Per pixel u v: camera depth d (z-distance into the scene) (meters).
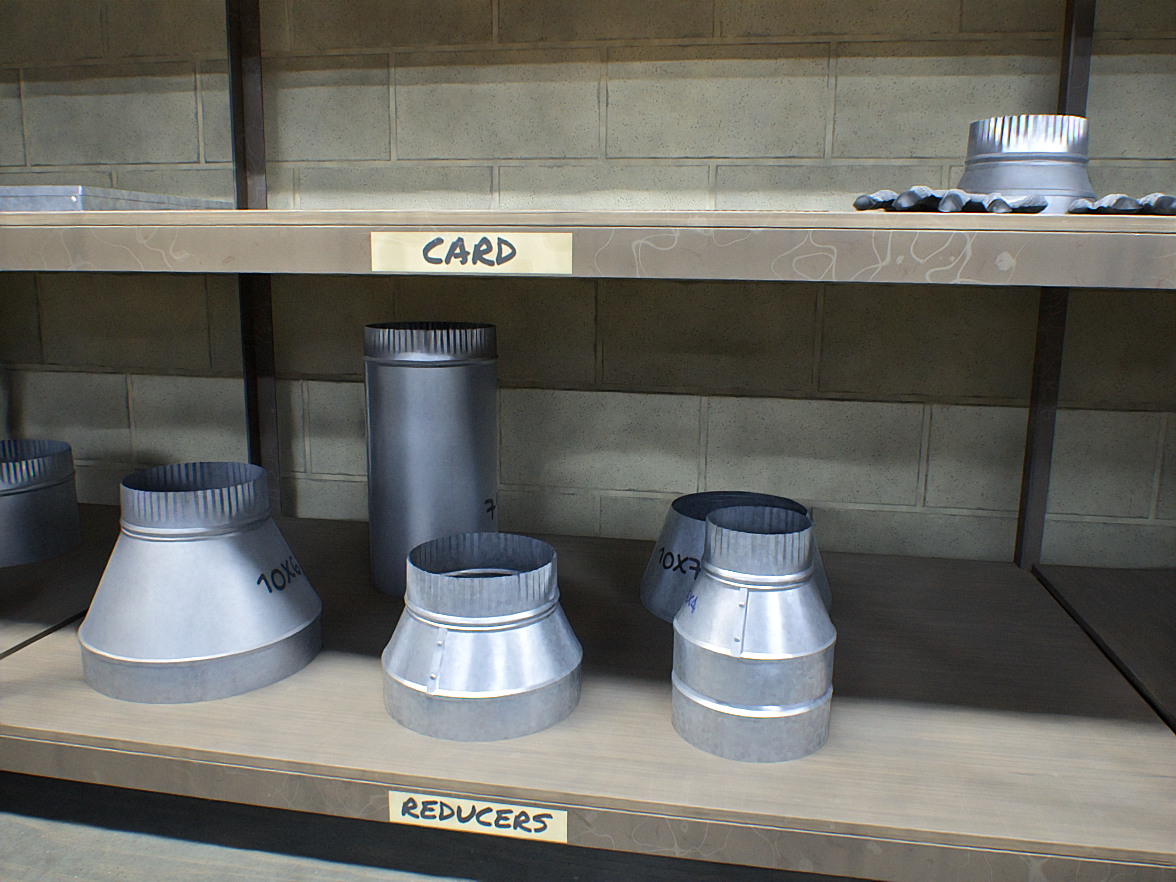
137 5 1.538
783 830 0.746
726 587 0.832
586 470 1.548
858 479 1.473
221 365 1.629
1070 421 1.401
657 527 1.544
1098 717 0.911
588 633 1.111
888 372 1.435
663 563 1.175
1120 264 0.628
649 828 0.767
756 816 0.749
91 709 0.900
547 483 1.564
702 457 1.514
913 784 0.791
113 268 0.759
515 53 1.445
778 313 1.448
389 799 0.804
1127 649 1.077
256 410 1.566
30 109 1.605
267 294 1.531
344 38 1.487
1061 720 0.905
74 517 1.406
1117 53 1.300
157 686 0.911
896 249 0.651
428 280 1.535
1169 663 1.038
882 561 1.396
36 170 1.629
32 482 1.321
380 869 0.853
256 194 1.503
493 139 1.476
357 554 1.396
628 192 1.454
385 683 0.909
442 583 0.860
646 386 1.509
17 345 1.695
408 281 1.542
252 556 0.971
